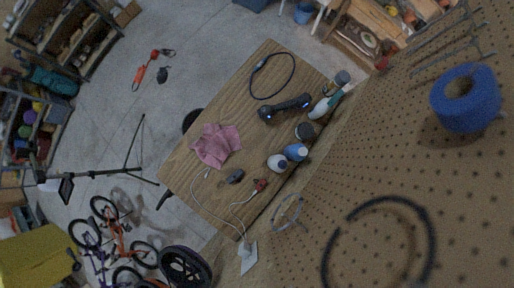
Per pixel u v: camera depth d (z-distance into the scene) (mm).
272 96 812
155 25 1806
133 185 1612
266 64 829
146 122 1677
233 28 1781
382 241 145
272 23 1789
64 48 1161
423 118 187
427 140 161
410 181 160
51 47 1090
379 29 1425
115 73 1743
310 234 298
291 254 298
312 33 1725
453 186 93
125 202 1592
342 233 222
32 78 914
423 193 129
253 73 824
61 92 1405
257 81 820
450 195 92
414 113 215
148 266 1198
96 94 1720
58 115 1469
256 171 780
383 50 1537
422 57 244
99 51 1627
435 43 205
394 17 889
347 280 146
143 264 1172
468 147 90
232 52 1747
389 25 946
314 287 180
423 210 89
